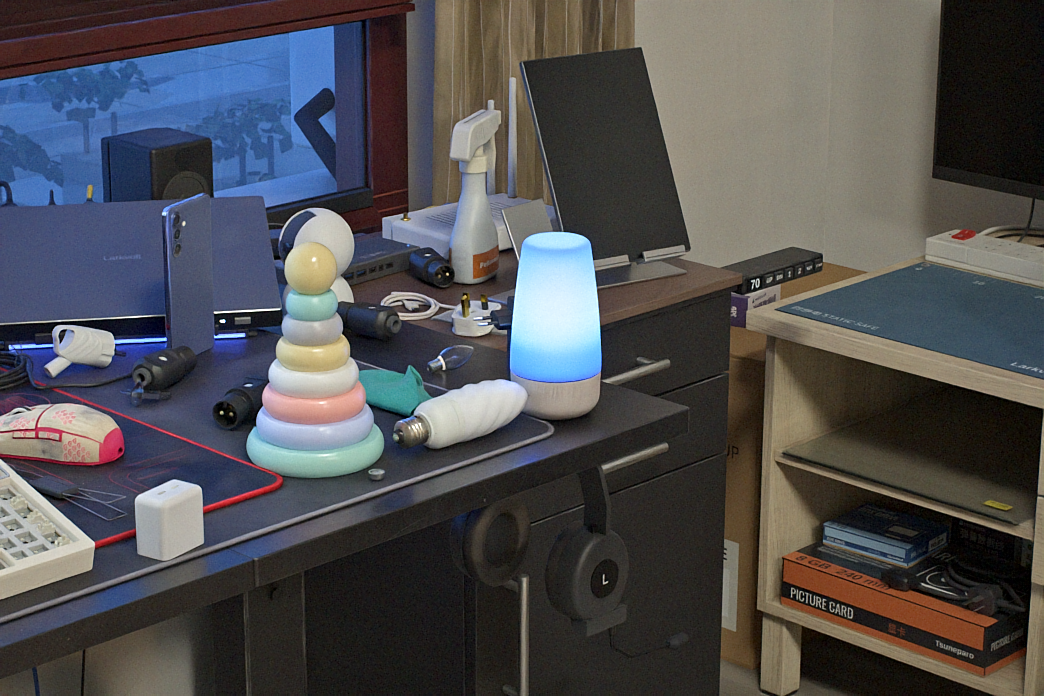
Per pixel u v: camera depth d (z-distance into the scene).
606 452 2.203
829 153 3.881
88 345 2.350
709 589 2.962
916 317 3.174
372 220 3.295
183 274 2.372
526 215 2.731
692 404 2.861
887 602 3.185
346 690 2.862
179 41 2.925
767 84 3.737
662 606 2.903
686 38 3.579
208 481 2.069
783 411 3.270
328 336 2.087
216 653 2.491
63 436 2.100
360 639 2.822
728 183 3.721
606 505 2.385
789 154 3.813
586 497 2.403
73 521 1.981
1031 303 3.236
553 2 3.244
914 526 3.324
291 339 2.090
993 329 3.124
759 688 3.411
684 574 2.920
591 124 2.832
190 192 2.682
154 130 2.720
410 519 2.040
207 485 2.060
